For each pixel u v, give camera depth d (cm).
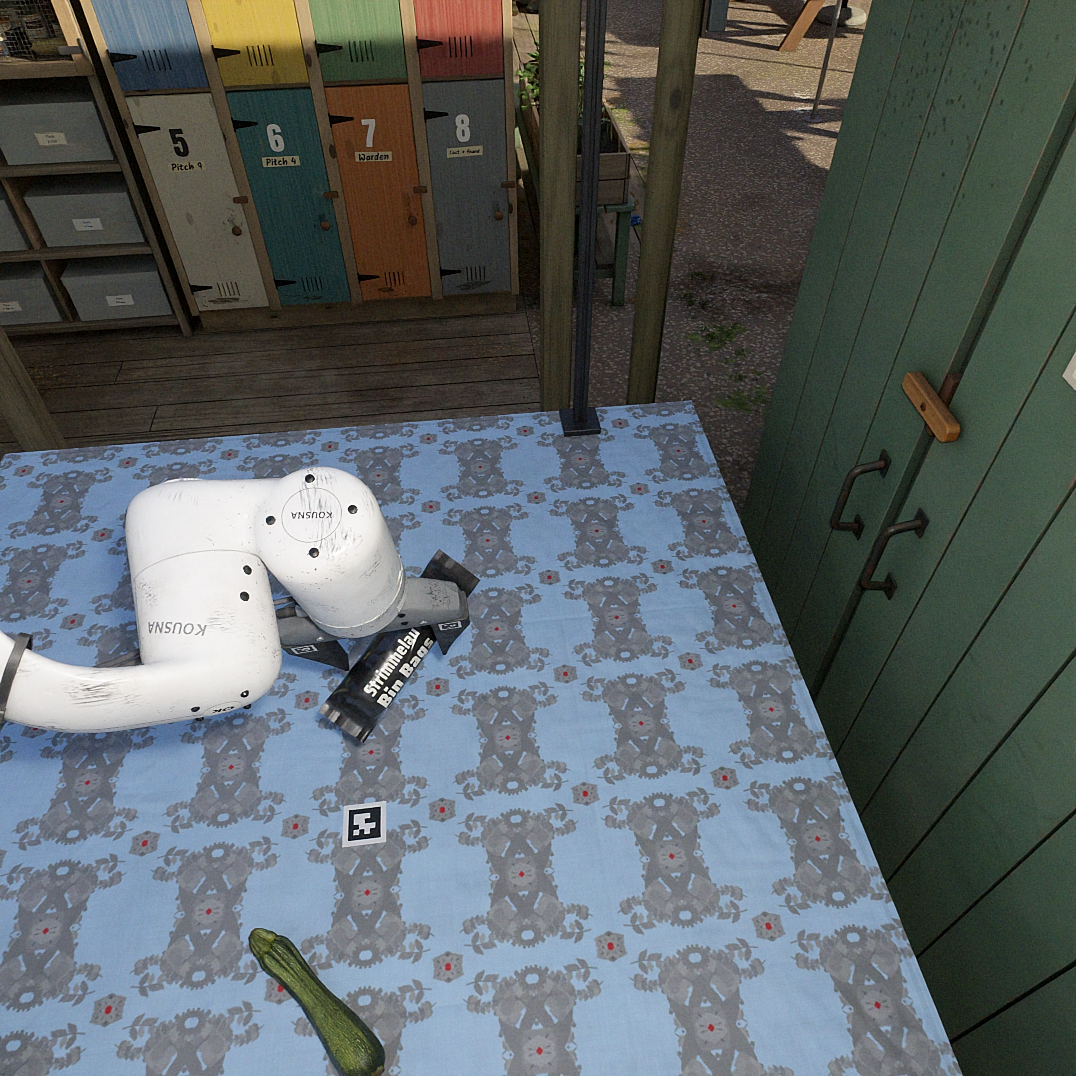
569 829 86.4
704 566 111.7
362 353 301.7
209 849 85.3
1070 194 64.5
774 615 105.8
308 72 247.9
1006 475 75.2
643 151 426.8
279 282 295.9
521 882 82.7
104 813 88.1
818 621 120.5
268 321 311.7
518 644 103.0
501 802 88.6
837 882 82.4
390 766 91.6
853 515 106.4
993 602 78.8
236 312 307.5
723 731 94.3
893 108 88.6
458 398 282.5
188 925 80.1
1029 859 76.8
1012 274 72.0
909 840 99.2
